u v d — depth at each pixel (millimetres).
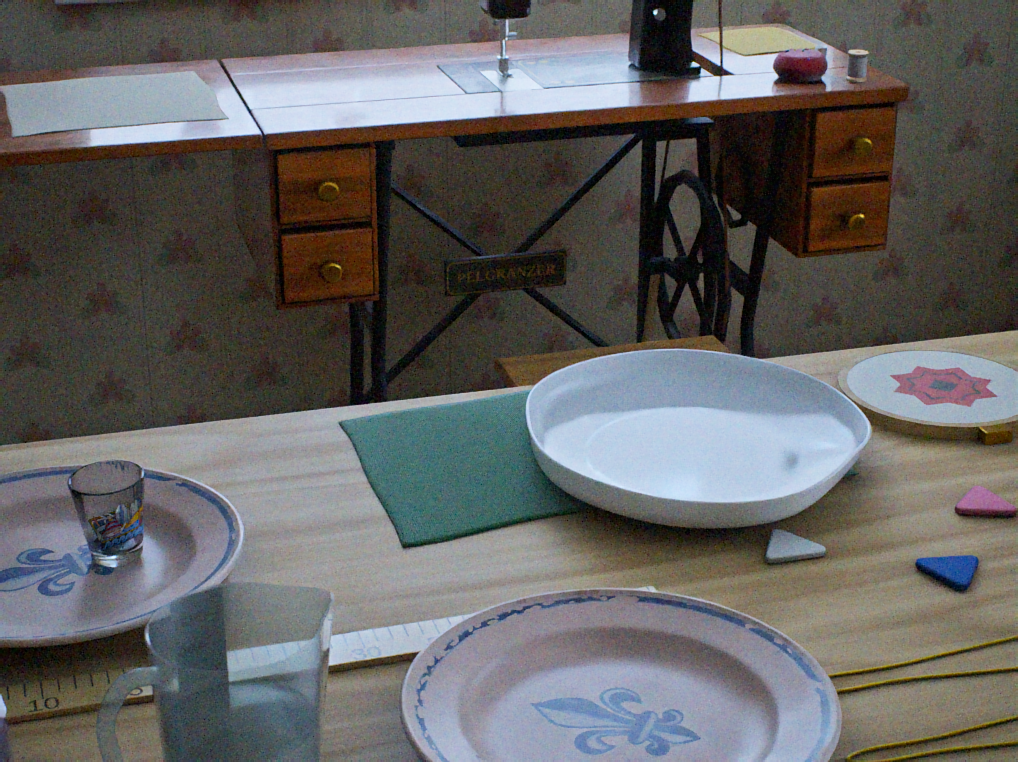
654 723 1047
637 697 1072
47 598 1184
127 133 2348
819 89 2557
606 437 1416
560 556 1256
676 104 2492
